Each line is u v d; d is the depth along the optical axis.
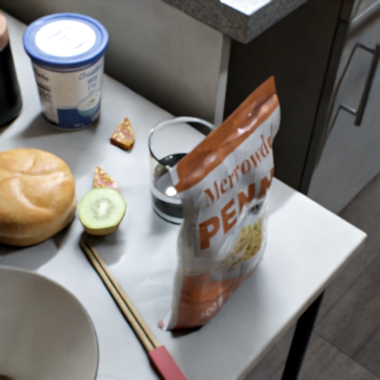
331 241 0.812
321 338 1.595
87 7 0.981
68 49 0.839
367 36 1.208
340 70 1.192
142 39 0.941
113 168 0.871
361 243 0.818
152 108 0.946
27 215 0.758
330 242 0.811
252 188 0.650
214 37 0.852
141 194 0.845
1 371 0.676
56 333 0.655
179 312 0.704
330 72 1.196
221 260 0.667
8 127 0.909
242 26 0.813
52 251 0.784
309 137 1.305
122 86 0.973
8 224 0.757
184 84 0.934
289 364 1.008
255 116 0.633
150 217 0.823
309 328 0.938
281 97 1.297
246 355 0.711
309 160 1.340
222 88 0.907
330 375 1.536
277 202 0.847
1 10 1.075
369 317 1.638
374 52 1.167
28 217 0.758
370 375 1.541
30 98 0.948
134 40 0.953
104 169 0.869
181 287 0.682
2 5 1.119
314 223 0.829
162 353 0.699
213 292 0.708
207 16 0.841
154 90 0.983
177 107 0.970
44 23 0.870
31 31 0.858
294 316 0.748
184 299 0.690
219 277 0.700
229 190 0.619
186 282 0.676
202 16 0.846
